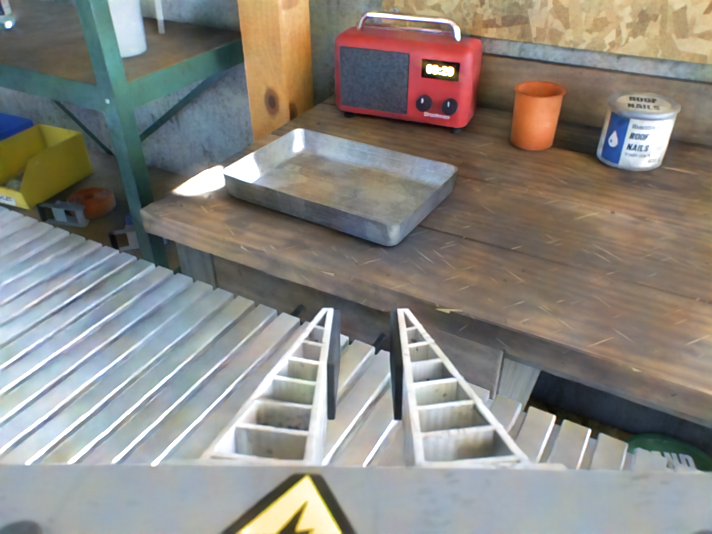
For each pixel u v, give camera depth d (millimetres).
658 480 82
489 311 700
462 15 1151
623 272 760
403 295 729
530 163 1011
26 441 623
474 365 772
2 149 1641
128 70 1169
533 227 849
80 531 73
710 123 1040
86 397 670
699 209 882
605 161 1003
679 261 779
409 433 125
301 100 1274
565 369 668
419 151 1053
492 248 807
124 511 76
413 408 126
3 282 845
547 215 875
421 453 111
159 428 649
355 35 1087
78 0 1012
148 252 1288
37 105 1973
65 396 672
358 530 73
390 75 1085
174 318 785
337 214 819
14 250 910
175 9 1503
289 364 146
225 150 1667
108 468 84
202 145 1700
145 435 631
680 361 632
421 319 734
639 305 707
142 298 813
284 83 1211
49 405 662
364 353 723
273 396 139
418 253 798
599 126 1129
